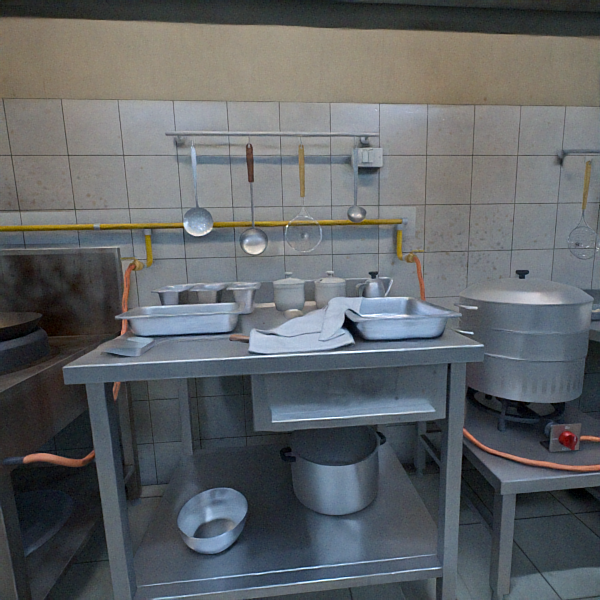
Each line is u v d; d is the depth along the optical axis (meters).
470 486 1.494
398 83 1.388
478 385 1.135
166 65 1.299
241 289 1.177
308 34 1.329
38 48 1.251
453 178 1.468
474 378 1.147
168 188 1.366
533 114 1.459
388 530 1.022
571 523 1.283
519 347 1.037
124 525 0.812
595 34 1.433
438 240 1.504
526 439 1.085
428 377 0.816
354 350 0.767
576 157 1.506
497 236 1.526
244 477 1.275
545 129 1.474
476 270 1.541
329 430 1.341
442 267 1.524
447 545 0.891
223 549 0.952
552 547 1.184
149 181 1.356
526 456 0.998
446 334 0.887
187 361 0.727
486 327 1.094
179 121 1.333
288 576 0.885
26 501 1.157
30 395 0.822
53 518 1.092
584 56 1.442
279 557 0.940
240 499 1.073
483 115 1.440
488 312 1.083
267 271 1.453
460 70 1.404
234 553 0.956
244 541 0.995
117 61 1.282
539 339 1.014
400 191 1.455
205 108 1.335
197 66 1.310
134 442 1.401
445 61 1.393
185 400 1.391
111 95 1.297
